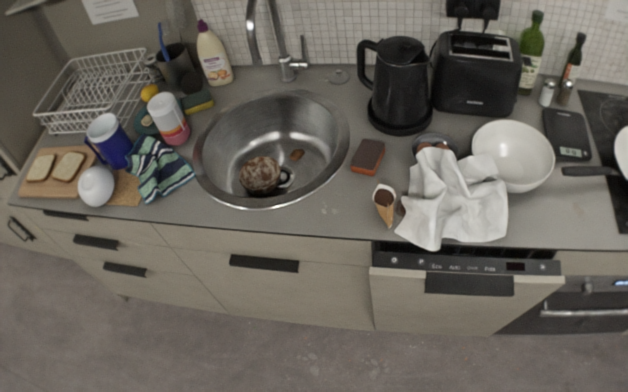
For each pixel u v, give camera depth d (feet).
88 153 3.881
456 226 2.934
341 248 3.401
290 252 3.601
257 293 4.618
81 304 6.177
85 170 3.415
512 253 4.000
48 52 4.338
